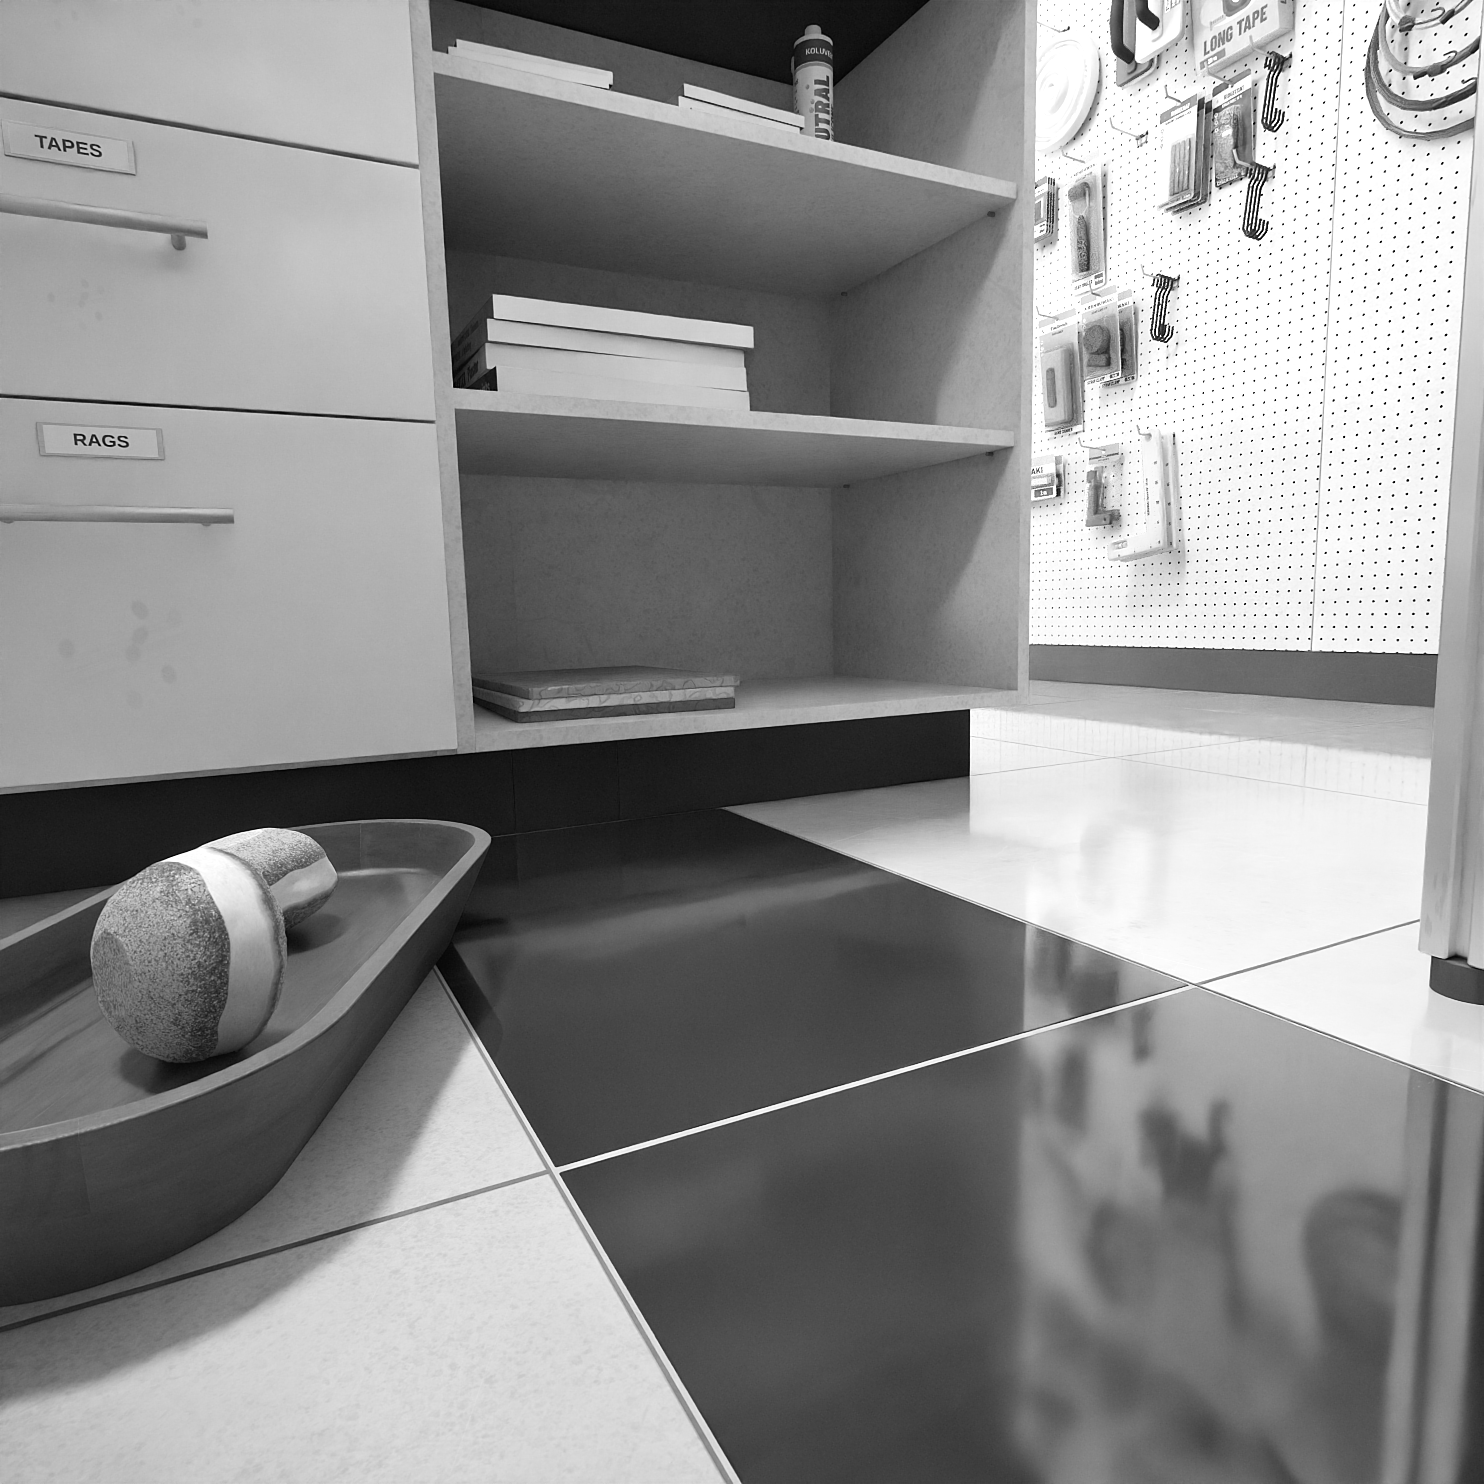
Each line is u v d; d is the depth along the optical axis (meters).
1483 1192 0.351
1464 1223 0.334
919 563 1.356
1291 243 1.999
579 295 1.326
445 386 0.863
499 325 0.924
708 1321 0.297
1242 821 0.942
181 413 0.758
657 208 1.137
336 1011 0.370
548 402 0.916
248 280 0.769
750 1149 0.392
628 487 1.386
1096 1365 0.276
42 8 0.694
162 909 0.381
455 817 0.945
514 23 1.252
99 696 0.753
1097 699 2.150
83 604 0.742
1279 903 0.688
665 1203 0.357
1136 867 0.790
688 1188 0.366
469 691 0.901
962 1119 0.410
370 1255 0.333
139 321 0.740
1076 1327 0.291
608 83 0.931
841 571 1.531
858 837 0.919
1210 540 2.220
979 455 1.231
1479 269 0.479
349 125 0.790
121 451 0.741
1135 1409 0.261
